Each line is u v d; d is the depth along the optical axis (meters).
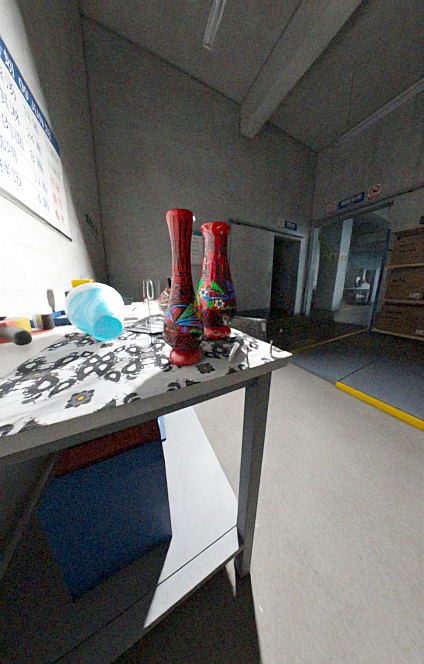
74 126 1.329
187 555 0.391
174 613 0.399
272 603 0.410
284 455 0.813
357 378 1.383
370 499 0.621
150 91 2.201
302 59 1.876
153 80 2.191
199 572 0.365
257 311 3.819
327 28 1.622
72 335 0.427
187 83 2.381
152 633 0.372
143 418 0.221
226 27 1.895
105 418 0.172
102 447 0.384
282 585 0.438
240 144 2.946
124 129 2.160
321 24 1.596
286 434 0.933
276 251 5.363
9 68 0.554
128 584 0.348
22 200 0.594
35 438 0.146
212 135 2.694
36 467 0.552
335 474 0.717
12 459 0.162
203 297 0.361
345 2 1.452
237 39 1.998
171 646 0.357
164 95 2.283
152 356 0.296
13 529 0.429
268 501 0.631
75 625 0.299
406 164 2.588
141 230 2.498
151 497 0.366
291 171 3.601
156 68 2.178
